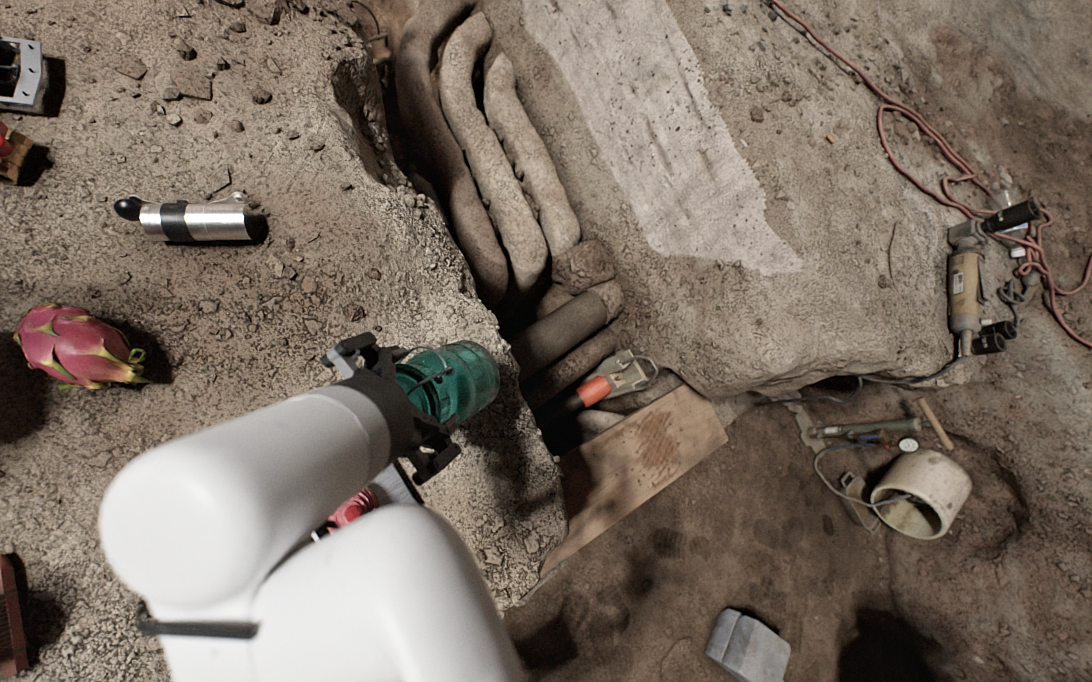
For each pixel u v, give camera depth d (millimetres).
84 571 487
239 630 183
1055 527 1720
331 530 529
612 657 1614
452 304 718
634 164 1282
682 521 1859
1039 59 1982
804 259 1030
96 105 600
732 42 1087
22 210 544
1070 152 1711
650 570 1753
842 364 1146
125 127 606
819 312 1072
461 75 1394
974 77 1567
